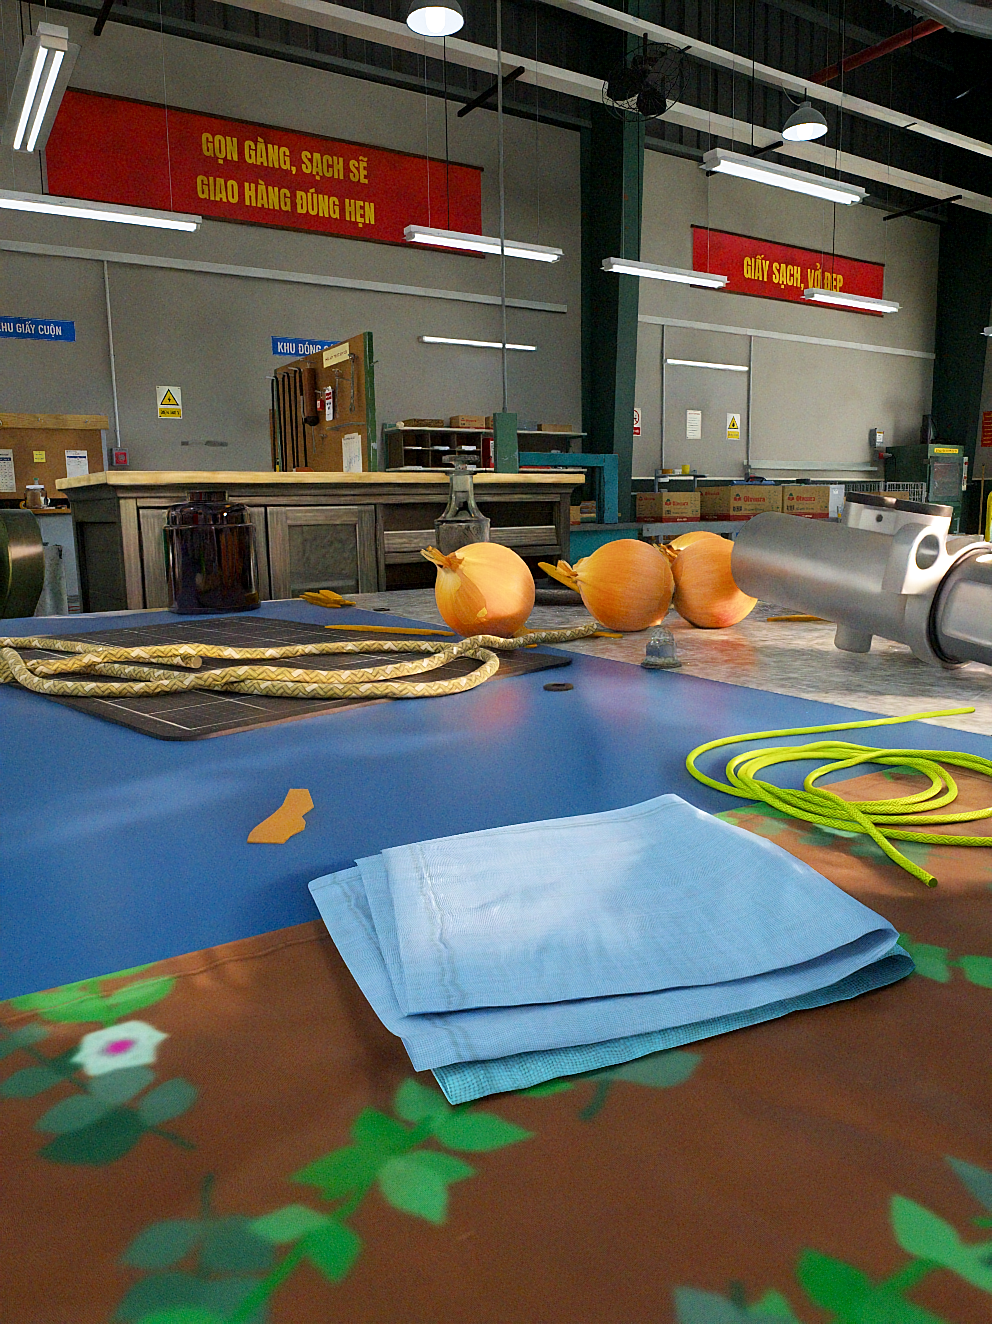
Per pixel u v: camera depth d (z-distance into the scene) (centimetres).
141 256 680.3
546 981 19.2
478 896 23.6
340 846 30.0
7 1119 16.4
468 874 25.1
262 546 230.2
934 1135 15.5
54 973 21.8
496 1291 12.6
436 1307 12.4
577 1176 14.8
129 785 37.1
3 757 41.7
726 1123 16.0
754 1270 12.9
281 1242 13.5
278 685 52.7
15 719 49.5
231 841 30.6
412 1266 13.1
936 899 24.9
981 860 27.5
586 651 68.9
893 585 54.6
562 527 288.4
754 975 19.7
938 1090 16.7
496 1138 15.8
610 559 76.6
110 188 665.3
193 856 29.3
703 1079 17.3
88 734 45.8
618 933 21.5
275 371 489.3
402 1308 12.3
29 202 529.8
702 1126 16.0
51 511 623.5
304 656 67.6
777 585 67.6
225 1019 19.6
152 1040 18.9
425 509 312.6
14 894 26.5
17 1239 13.6
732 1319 12.1
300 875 27.6
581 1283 12.7
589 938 21.2
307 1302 12.5
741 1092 16.9
